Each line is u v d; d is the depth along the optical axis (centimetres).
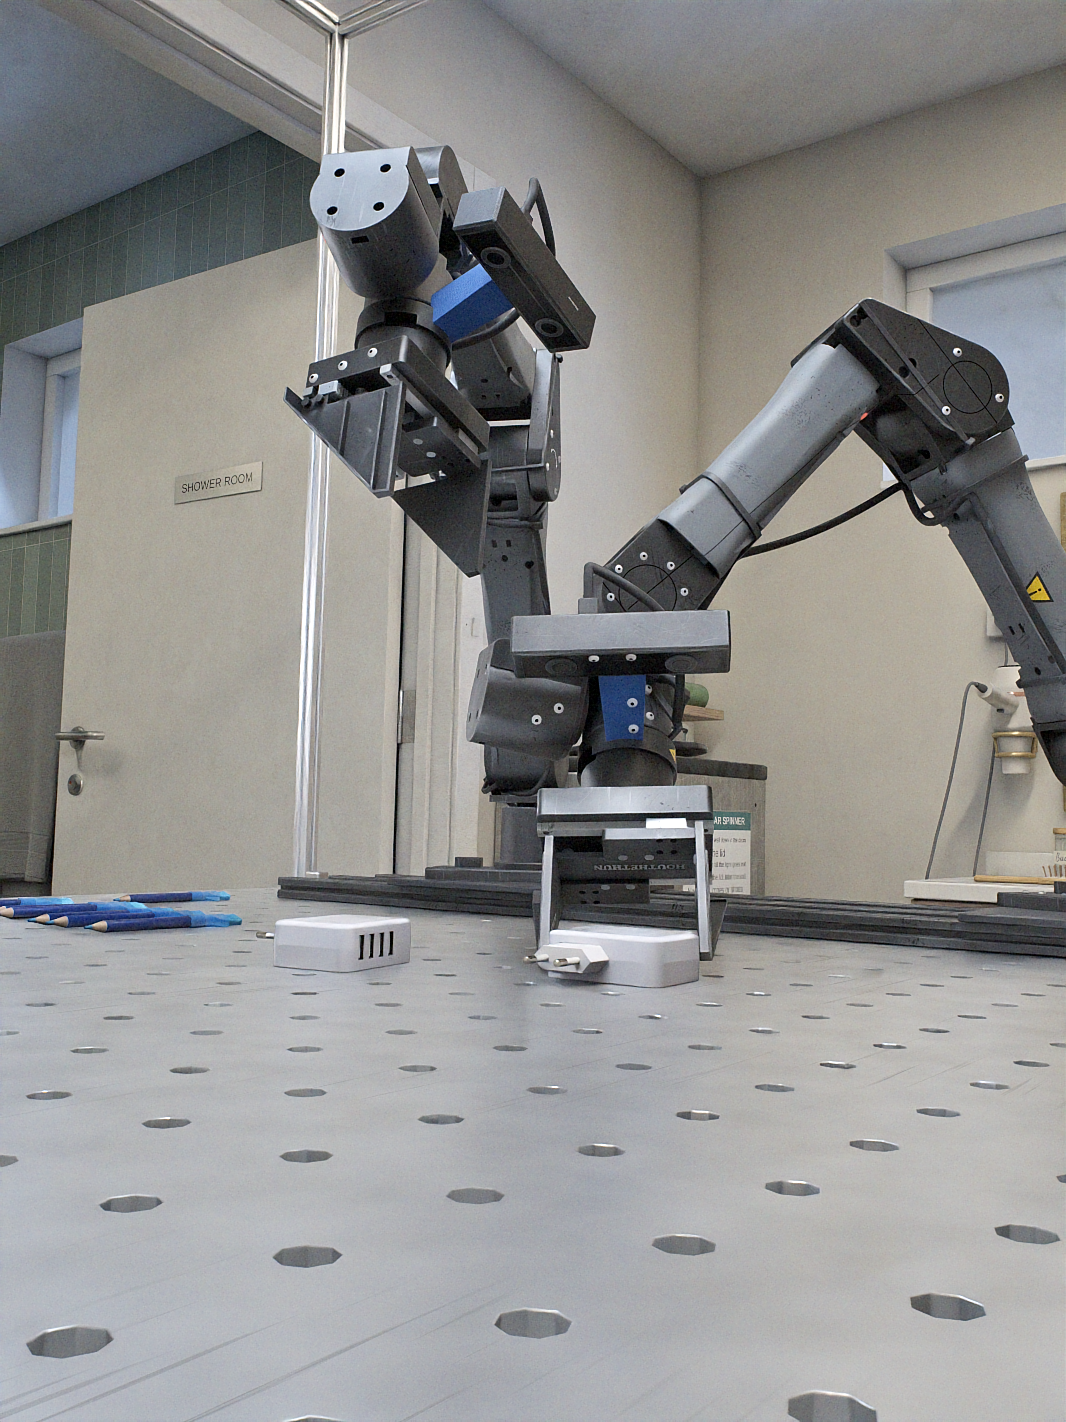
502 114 257.8
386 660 244.2
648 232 300.6
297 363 263.5
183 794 271.1
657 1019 54.9
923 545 279.3
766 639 300.1
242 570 267.1
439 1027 50.4
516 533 105.5
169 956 72.8
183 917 90.5
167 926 89.2
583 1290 22.5
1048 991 66.4
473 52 251.1
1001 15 254.3
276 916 103.0
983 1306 22.2
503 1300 22.0
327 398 76.3
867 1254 24.8
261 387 268.6
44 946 76.5
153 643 280.1
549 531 265.8
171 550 279.5
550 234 80.3
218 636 269.3
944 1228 26.5
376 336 79.5
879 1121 36.0
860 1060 45.4
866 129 295.4
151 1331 20.3
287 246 294.0
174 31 195.6
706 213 319.6
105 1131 32.9
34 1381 18.4
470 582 243.0
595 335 281.6
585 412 277.6
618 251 290.1
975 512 86.0
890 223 290.0
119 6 189.9
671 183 309.7
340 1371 19.0
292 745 255.4
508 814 116.4
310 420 76.3
